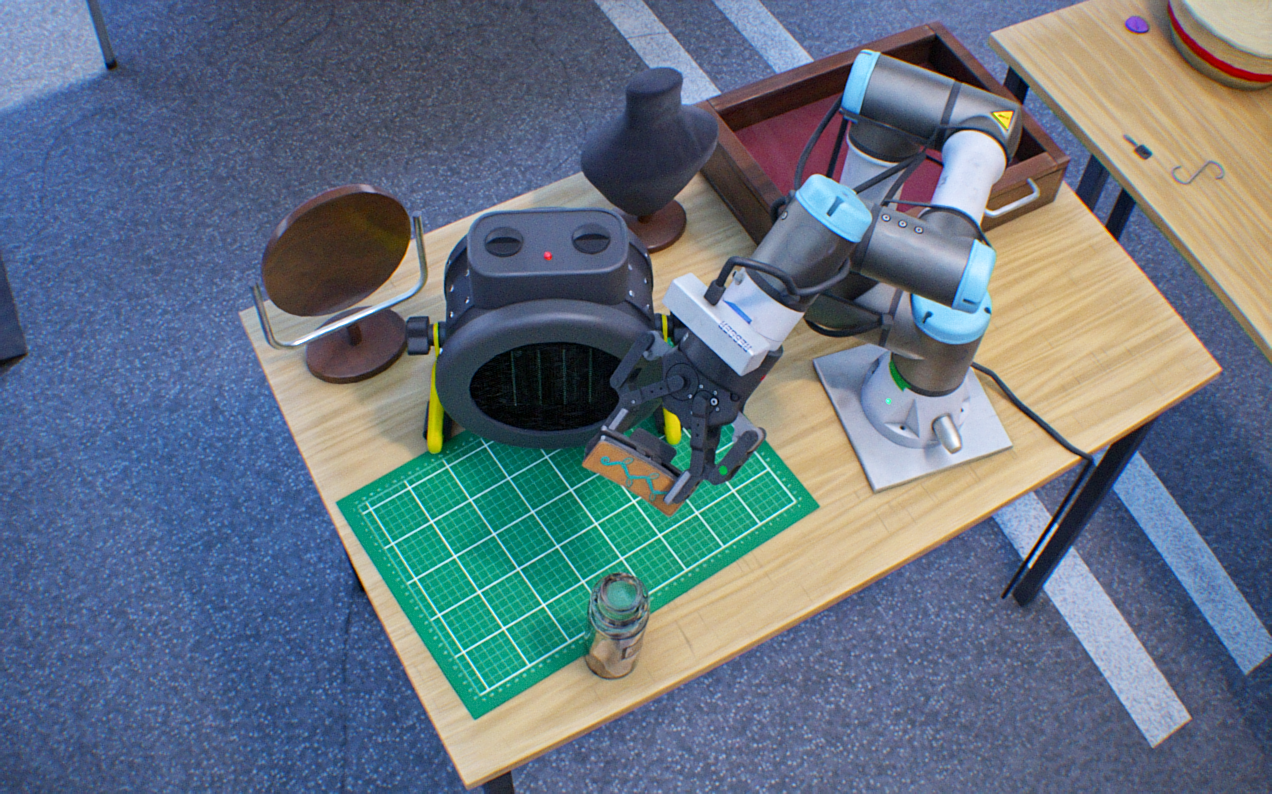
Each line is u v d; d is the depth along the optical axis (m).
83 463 2.320
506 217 1.293
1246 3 1.774
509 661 1.364
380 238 1.431
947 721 2.108
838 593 1.418
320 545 2.252
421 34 2.947
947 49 1.771
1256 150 1.778
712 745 2.082
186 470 2.321
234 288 2.544
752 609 1.406
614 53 2.924
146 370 2.435
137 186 2.686
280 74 2.872
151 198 2.668
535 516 1.457
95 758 2.016
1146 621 2.208
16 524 2.244
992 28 3.033
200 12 2.993
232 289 2.543
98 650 2.122
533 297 1.281
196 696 2.090
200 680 2.106
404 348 1.570
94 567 2.207
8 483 2.289
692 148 1.531
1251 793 2.024
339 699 2.102
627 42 2.945
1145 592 2.239
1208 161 1.753
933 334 1.362
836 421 1.536
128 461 2.326
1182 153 1.762
